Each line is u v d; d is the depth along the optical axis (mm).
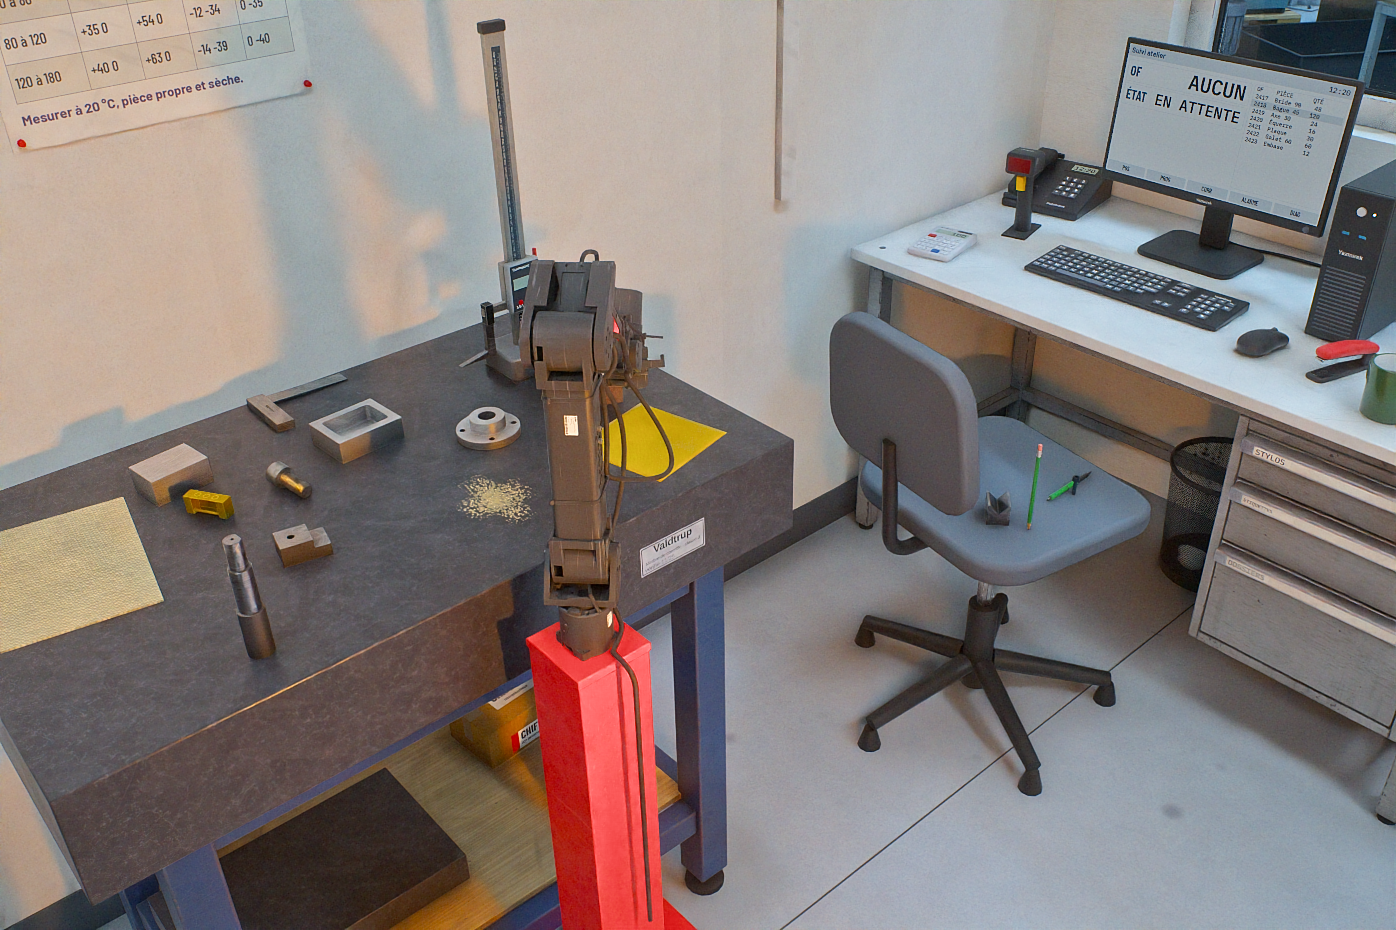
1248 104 2469
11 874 1997
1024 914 2138
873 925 2125
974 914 2140
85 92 1624
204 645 1384
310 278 1943
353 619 1419
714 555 1723
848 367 2153
